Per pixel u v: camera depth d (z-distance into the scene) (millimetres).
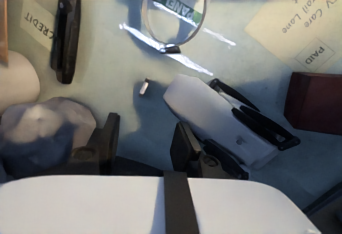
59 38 241
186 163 101
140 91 250
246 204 52
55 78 320
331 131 148
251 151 183
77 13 235
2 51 222
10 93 274
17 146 219
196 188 53
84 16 258
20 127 215
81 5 254
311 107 147
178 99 195
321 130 150
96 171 69
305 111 149
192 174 95
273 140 166
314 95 143
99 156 85
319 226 546
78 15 238
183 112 197
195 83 184
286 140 163
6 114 218
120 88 279
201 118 190
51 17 278
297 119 154
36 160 227
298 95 160
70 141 249
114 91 285
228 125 182
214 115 184
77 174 65
